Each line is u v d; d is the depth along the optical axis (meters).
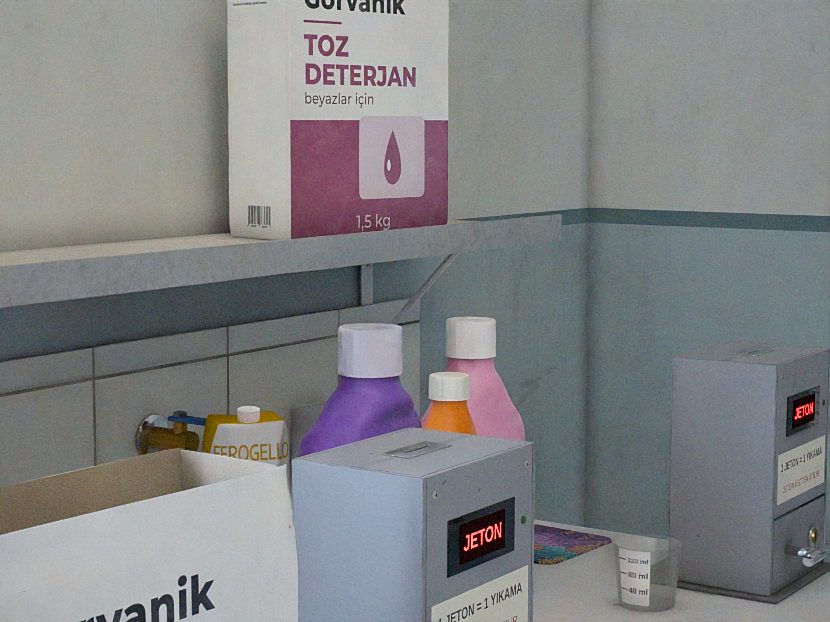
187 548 0.893
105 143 1.619
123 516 0.856
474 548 1.164
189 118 1.718
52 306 1.575
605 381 2.468
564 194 2.393
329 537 1.154
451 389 1.400
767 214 2.303
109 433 1.639
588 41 2.422
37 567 0.812
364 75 1.695
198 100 1.727
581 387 2.474
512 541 1.209
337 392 1.481
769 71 2.283
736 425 1.646
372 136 1.711
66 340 1.593
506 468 1.196
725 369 1.647
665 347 2.408
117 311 1.648
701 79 2.339
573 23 2.382
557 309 2.397
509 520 1.203
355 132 1.693
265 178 1.657
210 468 0.997
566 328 2.423
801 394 1.676
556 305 2.394
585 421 2.492
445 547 1.134
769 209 2.301
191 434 1.658
